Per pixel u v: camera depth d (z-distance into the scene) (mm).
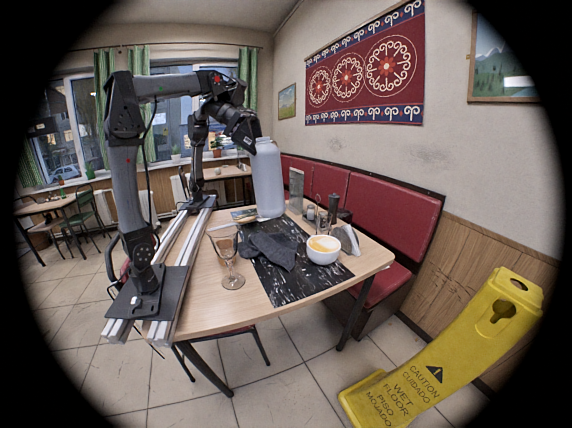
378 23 714
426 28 512
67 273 1102
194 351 390
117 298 290
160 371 642
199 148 765
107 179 1790
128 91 195
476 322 215
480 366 185
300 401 602
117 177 234
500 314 223
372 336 936
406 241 886
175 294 342
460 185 626
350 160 1332
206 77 336
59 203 1084
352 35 918
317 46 1293
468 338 221
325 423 498
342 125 1320
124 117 206
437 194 730
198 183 837
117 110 192
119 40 1195
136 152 255
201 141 745
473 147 531
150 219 304
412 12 524
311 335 988
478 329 209
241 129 410
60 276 1040
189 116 672
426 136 738
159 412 457
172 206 2421
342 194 1368
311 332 1009
